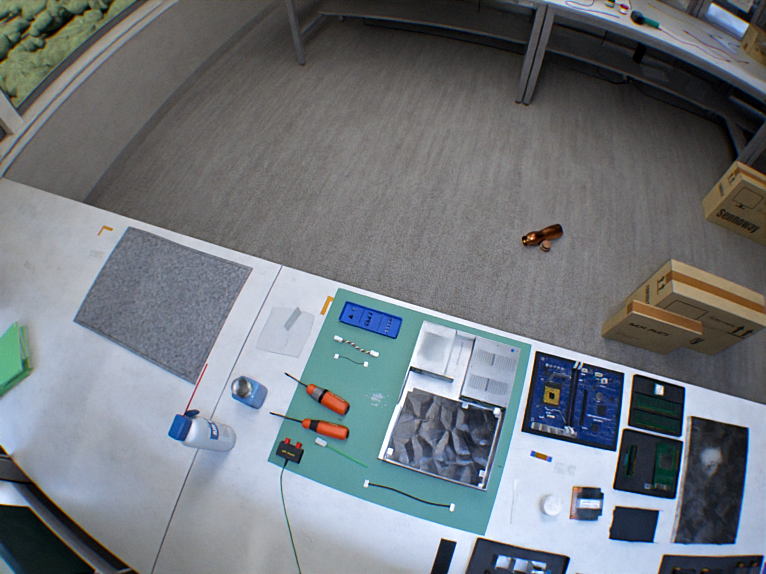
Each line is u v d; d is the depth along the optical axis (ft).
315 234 6.743
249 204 7.127
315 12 10.950
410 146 7.681
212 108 8.674
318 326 3.075
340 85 8.784
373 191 7.148
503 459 2.550
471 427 2.665
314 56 9.520
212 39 9.224
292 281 3.268
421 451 2.601
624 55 8.103
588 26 8.794
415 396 2.787
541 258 6.392
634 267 6.259
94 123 6.685
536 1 5.990
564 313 5.915
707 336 4.971
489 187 7.131
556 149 7.616
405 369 2.889
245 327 3.085
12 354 2.786
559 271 6.267
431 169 7.368
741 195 5.751
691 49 5.449
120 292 3.258
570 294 6.064
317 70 9.164
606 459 2.491
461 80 8.775
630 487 2.363
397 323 3.050
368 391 2.820
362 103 8.403
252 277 3.299
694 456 2.356
